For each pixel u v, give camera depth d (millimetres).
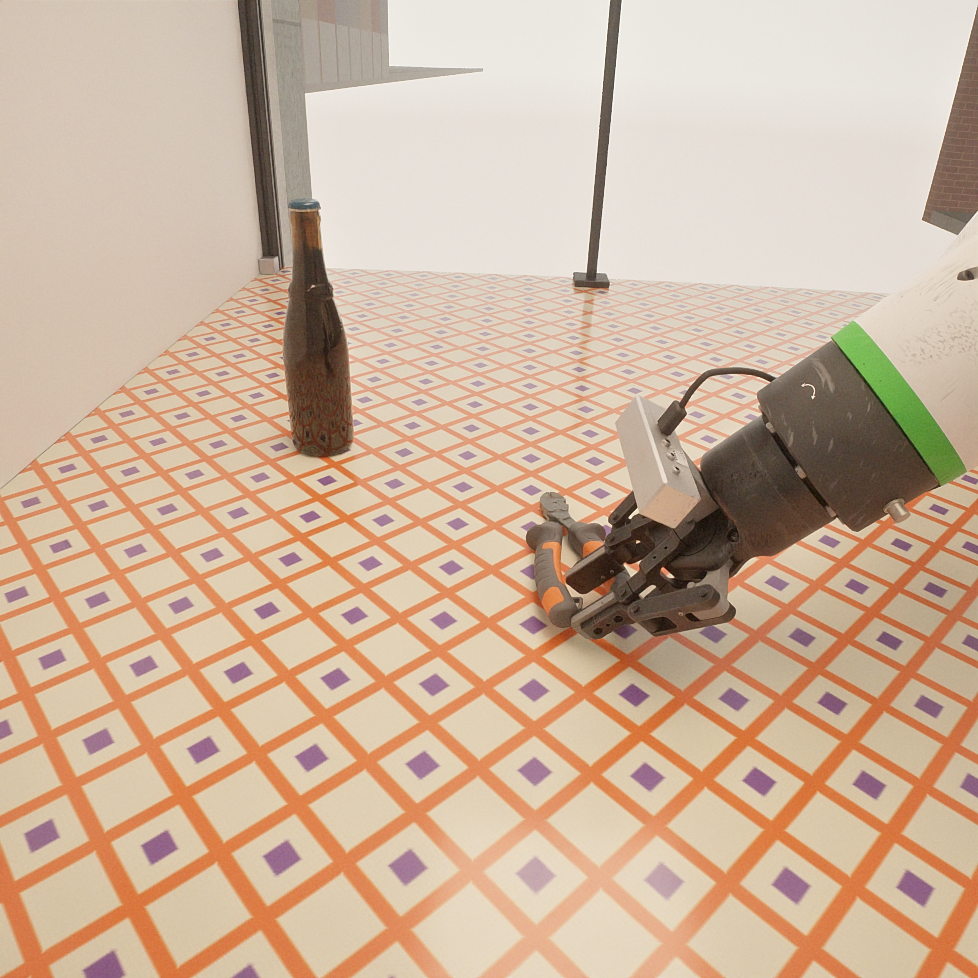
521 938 331
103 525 612
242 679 466
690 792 402
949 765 419
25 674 462
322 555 585
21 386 680
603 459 737
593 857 367
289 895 345
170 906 337
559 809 391
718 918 340
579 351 1008
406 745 425
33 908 332
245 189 1226
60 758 407
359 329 1064
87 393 793
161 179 930
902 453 377
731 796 400
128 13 818
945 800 398
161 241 942
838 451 386
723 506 428
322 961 319
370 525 624
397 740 428
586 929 335
